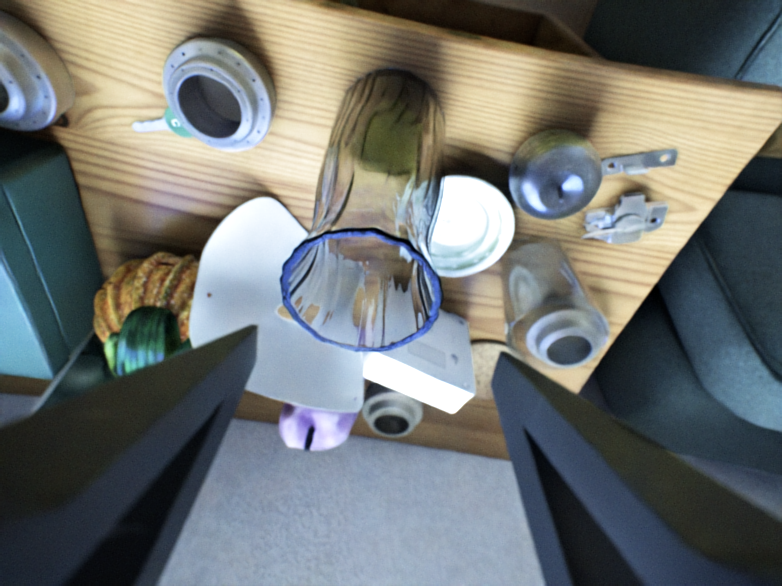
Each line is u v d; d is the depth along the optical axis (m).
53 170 0.364
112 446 0.059
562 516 0.084
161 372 0.078
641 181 0.364
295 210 0.397
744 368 0.488
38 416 0.063
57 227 0.379
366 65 0.323
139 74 0.338
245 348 0.098
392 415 0.548
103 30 0.323
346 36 0.313
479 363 0.495
